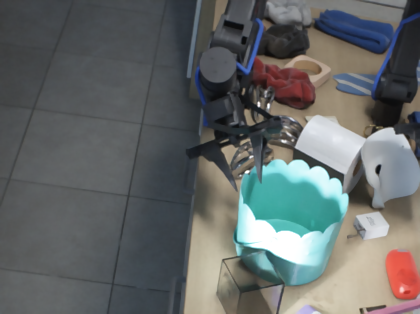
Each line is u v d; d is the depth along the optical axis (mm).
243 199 1609
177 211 3002
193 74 3430
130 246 2837
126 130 3268
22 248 2734
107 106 3352
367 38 2225
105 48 3641
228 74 1517
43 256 2728
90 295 2653
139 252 2826
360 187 1830
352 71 2156
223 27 1600
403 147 1810
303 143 1755
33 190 2935
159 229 2921
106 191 3004
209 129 1872
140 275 2755
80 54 3576
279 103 1993
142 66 3595
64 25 3712
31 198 2905
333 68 2149
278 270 1556
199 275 1558
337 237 1704
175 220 2968
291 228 1692
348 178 1758
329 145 1741
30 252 2728
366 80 2130
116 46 3667
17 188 2926
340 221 1550
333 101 2043
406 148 1813
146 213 2965
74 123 3239
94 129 3236
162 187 3076
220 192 1731
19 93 3306
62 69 3473
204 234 1636
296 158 1771
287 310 1540
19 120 3189
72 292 2646
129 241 2853
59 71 3460
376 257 1684
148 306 2669
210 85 1530
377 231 1715
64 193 2955
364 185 1837
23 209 2860
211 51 1523
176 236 2914
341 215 1605
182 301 2331
